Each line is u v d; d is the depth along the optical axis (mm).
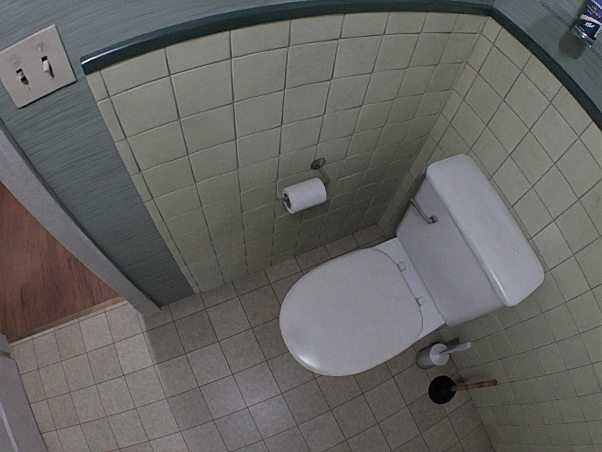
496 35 676
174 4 416
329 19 552
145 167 690
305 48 598
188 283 1349
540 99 644
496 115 806
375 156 1095
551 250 768
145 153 656
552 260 773
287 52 593
